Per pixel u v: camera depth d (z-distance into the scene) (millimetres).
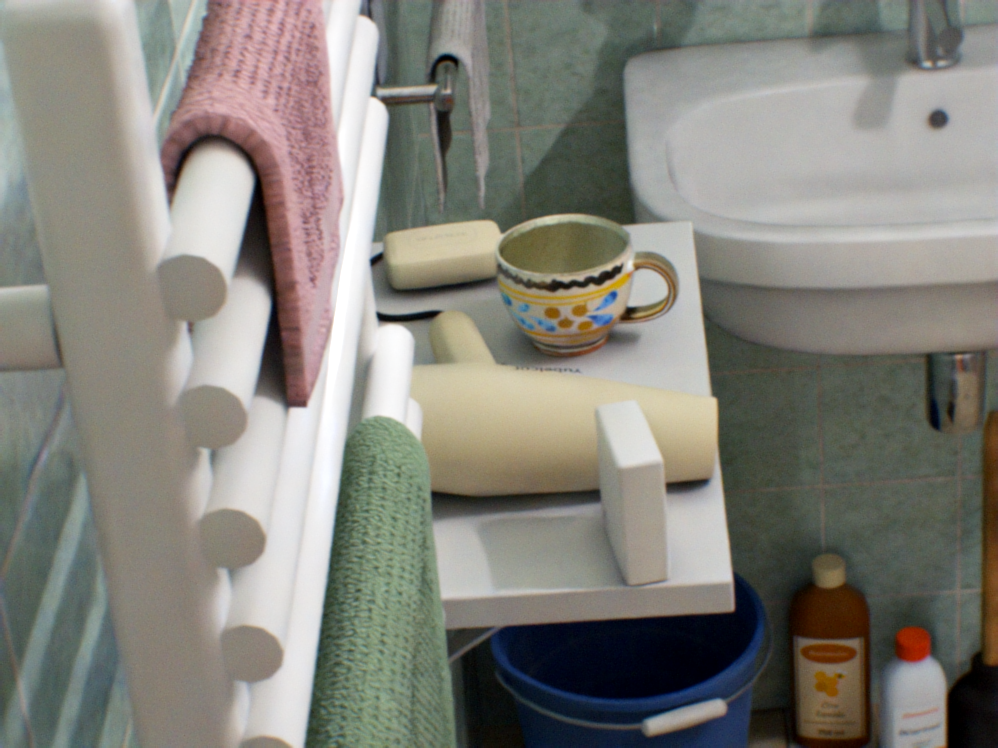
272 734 769
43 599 857
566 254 1681
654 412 1470
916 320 2176
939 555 2813
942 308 2167
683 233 1788
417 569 1102
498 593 1414
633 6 2499
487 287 1741
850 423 2731
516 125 2565
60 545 887
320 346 815
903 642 2676
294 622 821
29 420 854
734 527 2799
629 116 2372
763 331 2215
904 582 2831
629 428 1402
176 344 704
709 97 2395
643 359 1634
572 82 2540
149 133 682
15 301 704
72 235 682
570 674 2800
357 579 1054
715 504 1475
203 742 765
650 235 1789
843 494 2775
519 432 1458
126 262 685
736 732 2629
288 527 799
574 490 1489
